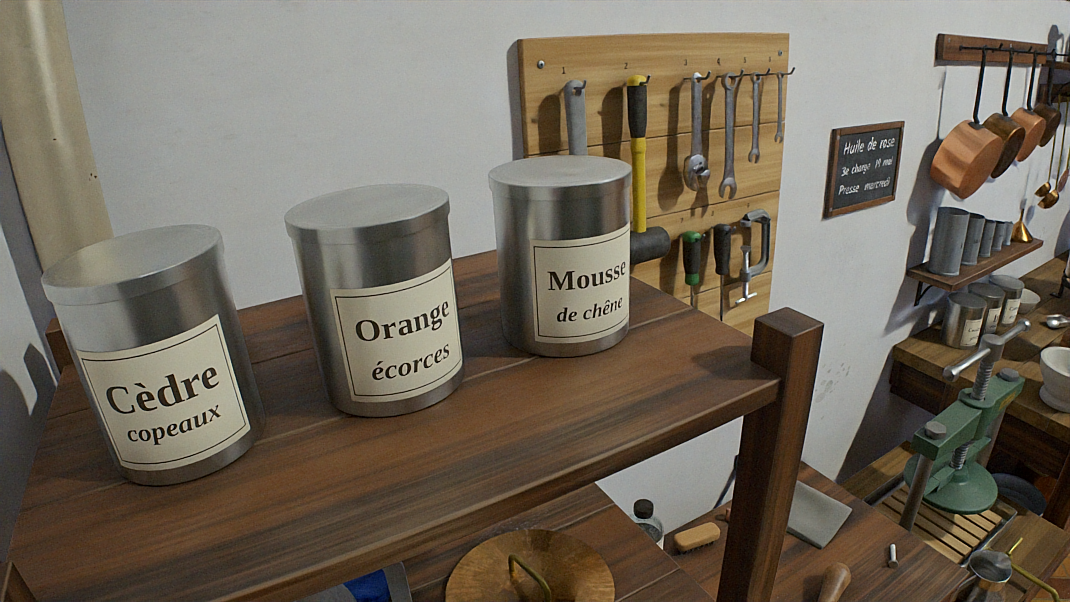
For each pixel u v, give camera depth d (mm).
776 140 1169
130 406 374
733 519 592
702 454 1487
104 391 370
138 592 315
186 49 704
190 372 387
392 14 812
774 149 1228
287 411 487
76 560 335
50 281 351
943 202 1692
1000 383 1338
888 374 1852
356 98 829
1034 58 1596
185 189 760
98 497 390
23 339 588
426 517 373
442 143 912
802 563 1128
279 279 862
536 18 914
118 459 400
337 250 418
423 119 886
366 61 818
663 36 1010
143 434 383
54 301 347
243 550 348
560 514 866
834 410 1746
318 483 405
